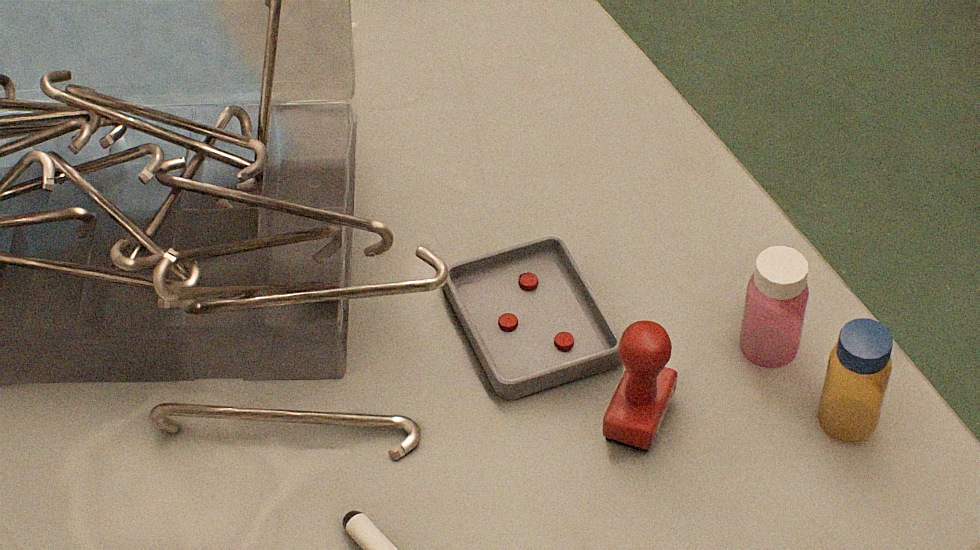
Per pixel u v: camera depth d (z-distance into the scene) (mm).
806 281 902
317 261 895
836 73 2385
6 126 918
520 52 1041
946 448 820
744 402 845
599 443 829
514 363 861
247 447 831
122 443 834
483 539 791
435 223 938
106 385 860
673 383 831
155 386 859
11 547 790
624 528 793
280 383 859
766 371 858
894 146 2276
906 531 786
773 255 830
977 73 2384
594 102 1006
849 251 2138
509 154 976
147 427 841
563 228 933
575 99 1009
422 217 941
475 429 837
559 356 863
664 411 827
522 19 1064
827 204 2198
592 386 854
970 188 2216
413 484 814
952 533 785
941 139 2285
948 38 2441
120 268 851
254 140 899
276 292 848
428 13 1070
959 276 2103
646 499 805
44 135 890
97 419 845
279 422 842
